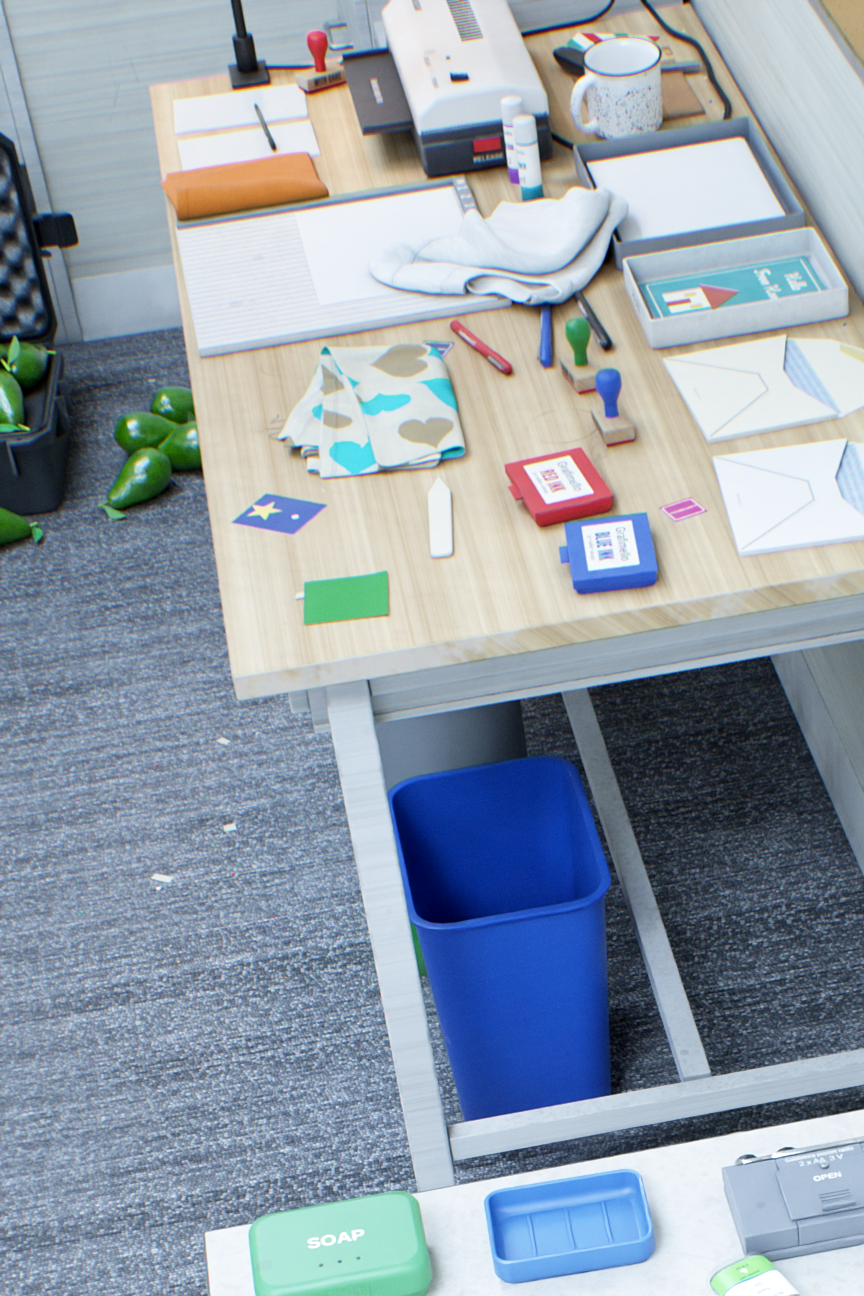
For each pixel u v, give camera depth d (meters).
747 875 3.409
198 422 2.736
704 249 2.870
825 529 2.453
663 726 3.684
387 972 2.653
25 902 3.506
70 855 3.578
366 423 2.647
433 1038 3.220
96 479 4.371
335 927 3.406
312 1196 3.027
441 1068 3.177
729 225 2.901
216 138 3.285
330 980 3.324
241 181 3.162
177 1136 3.127
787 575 2.409
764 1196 1.761
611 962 3.300
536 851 3.120
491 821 3.087
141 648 3.962
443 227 3.013
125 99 4.531
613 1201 1.807
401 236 3.005
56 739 3.796
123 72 4.504
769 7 3.066
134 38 4.475
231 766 3.705
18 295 4.378
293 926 3.415
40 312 4.400
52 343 4.428
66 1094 3.203
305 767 3.687
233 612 2.447
